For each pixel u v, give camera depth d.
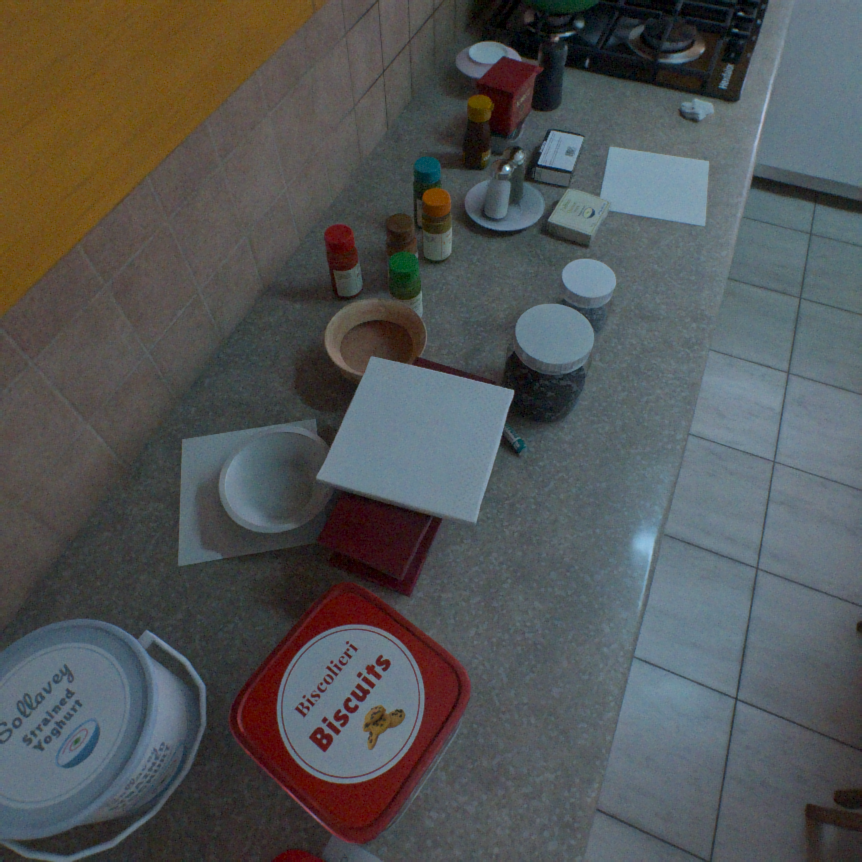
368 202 0.994
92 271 0.600
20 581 0.647
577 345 0.688
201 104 0.190
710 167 1.031
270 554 0.687
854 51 1.904
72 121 0.152
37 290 0.550
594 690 0.610
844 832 1.320
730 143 1.064
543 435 0.763
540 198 0.970
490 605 0.655
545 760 0.579
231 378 0.814
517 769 0.575
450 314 0.868
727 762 1.391
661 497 0.718
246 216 0.798
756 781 1.371
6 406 0.561
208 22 0.182
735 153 1.050
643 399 0.790
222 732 0.594
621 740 1.416
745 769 1.383
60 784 0.442
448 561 0.681
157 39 0.167
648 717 1.440
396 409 0.655
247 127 0.741
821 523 1.687
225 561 0.683
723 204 0.982
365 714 0.458
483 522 0.704
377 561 0.581
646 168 1.029
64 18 0.141
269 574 0.675
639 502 0.715
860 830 1.203
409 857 0.541
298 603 0.658
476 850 0.543
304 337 0.849
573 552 0.684
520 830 0.550
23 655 0.489
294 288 0.897
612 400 0.789
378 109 1.037
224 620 0.650
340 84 0.902
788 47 1.963
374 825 0.421
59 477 0.649
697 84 1.144
